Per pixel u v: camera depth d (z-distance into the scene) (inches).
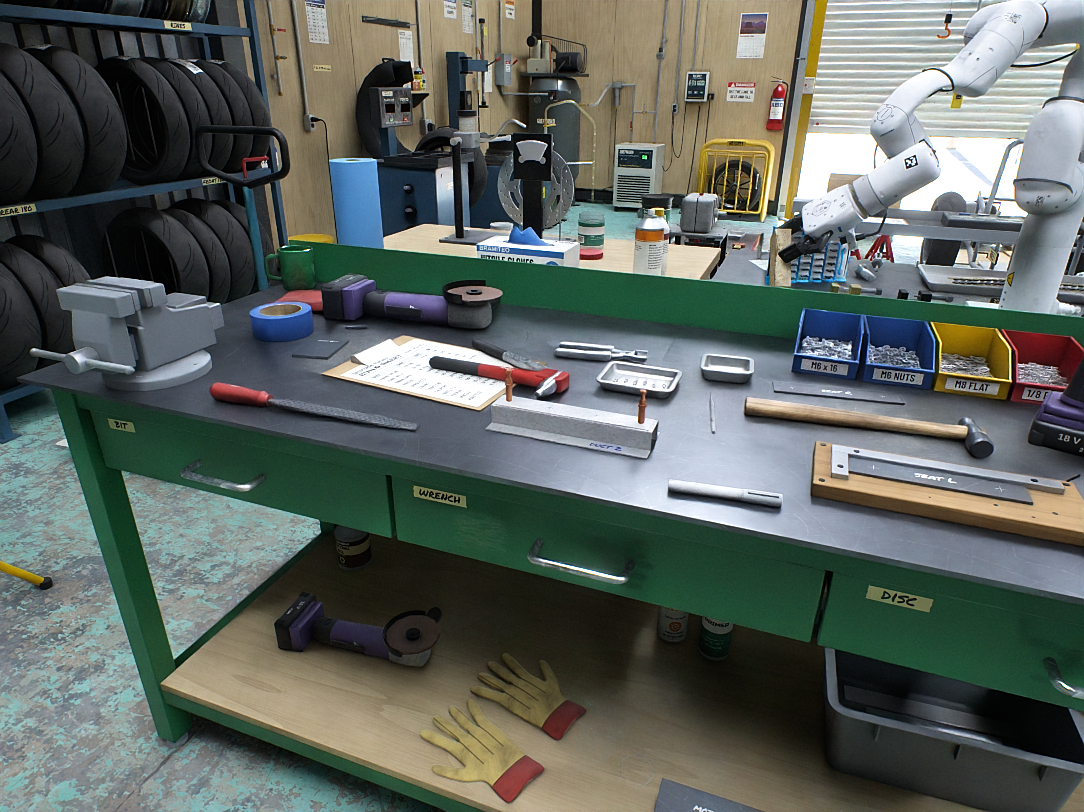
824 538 30.83
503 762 51.20
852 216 52.02
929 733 46.42
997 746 45.55
